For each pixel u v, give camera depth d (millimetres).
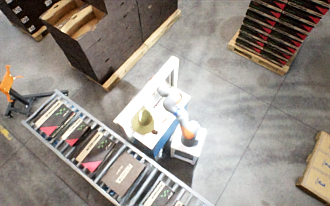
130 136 2544
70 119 2792
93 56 3184
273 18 3260
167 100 2310
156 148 2926
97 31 2977
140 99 2289
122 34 3500
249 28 3659
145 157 2568
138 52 4117
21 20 4071
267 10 3222
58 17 3247
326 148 3175
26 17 4120
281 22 3227
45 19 3051
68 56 3667
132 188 2404
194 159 2907
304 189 3002
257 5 3259
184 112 2366
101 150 2484
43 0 4223
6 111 3622
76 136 2581
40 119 2686
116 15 3134
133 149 2617
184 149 2739
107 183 2318
